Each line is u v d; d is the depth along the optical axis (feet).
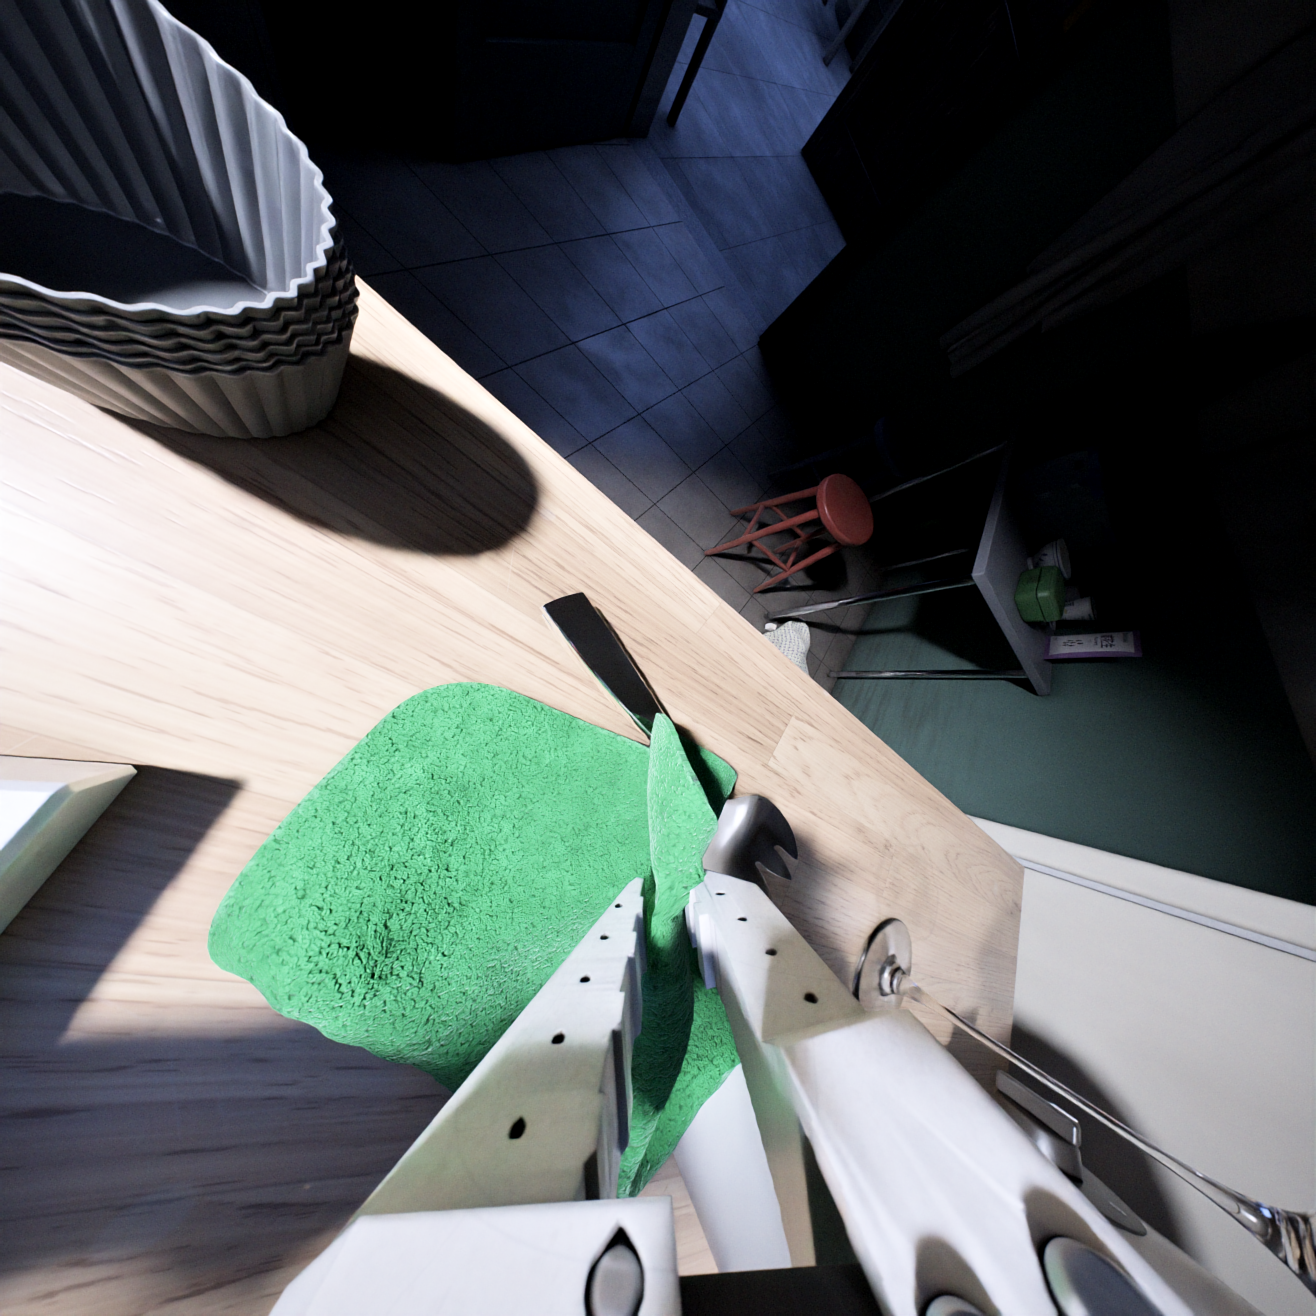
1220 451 4.416
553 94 3.206
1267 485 3.836
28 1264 0.193
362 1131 0.270
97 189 0.209
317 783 0.269
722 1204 0.273
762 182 5.871
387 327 0.331
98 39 0.169
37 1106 0.198
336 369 0.238
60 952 0.207
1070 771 3.041
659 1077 0.246
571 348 3.513
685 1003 0.250
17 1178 0.193
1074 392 4.446
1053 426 4.734
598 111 3.680
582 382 3.546
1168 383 3.953
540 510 0.397
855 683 5.355
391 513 0.318
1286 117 2.633
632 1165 0.240
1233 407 4.074
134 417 0.232
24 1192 0.194
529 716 0.360
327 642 0.286
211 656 0.250
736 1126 0.299
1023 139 3.235
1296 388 3.787
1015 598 3.099
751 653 0.572
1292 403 3.881
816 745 0.648
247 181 0.206
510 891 0.320
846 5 8.365
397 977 0.252
